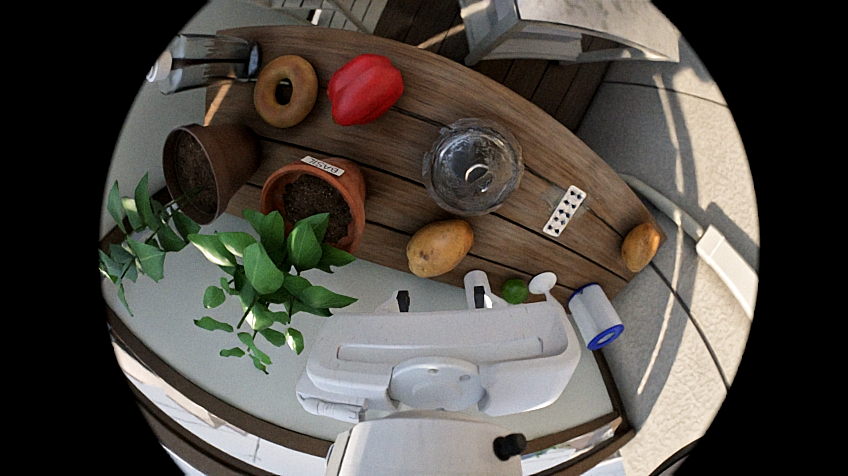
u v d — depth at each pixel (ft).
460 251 0.993
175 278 0.693
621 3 0.397
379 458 0.177
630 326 1.440
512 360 0.370
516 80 2.422
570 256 1.308
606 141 2.161
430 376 0.362
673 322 1.012
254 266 0.327
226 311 0.787
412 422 0.218
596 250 1.277
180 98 0.620
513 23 0.758
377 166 0.962
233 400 0.529
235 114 0.709
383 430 0.215
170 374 0.385
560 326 0.416
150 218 0.300
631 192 0.984
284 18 1.096
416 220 1.147
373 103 0.616
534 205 1.082
